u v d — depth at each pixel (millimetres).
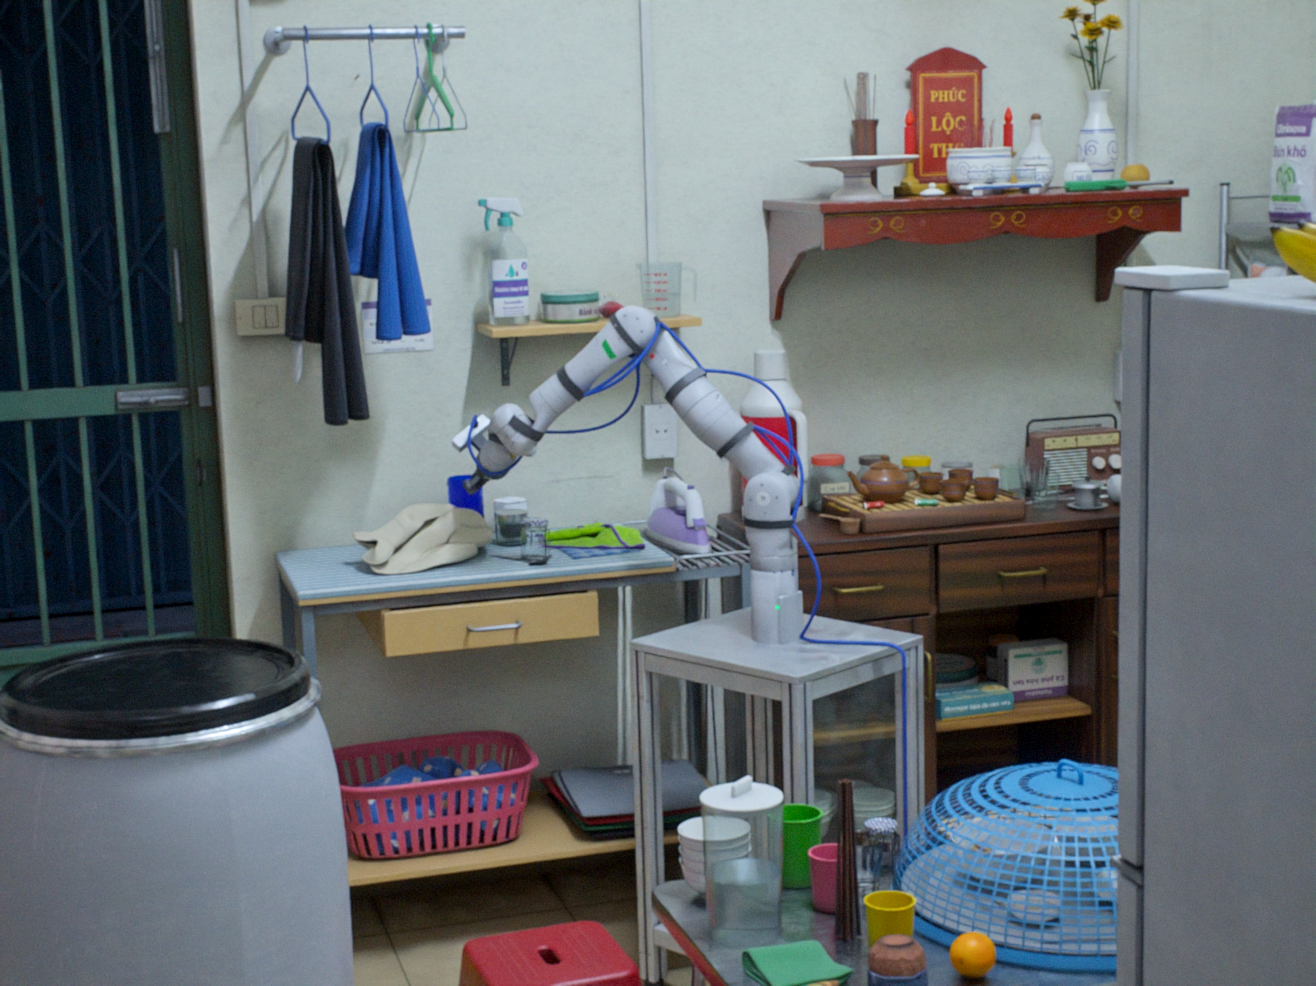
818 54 4588
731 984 2943
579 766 4695
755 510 3834
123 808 2633
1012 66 4728
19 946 2708
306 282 4039
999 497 4544
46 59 6675
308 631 4019
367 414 4100
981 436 4857
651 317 3888
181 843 2646
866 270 4704
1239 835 1462
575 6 4412
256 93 4248
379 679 4525
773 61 4560
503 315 4350
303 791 2769
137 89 6769
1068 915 3153
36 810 2665
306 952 2777
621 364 4570
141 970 2655
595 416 4572
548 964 3292
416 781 4303
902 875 3344
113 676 2873
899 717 3918
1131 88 4809
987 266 4791
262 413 4357
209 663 2929
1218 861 1492
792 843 3286
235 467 4359
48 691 2803
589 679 4668
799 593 3880
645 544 4344
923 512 4412
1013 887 3270
